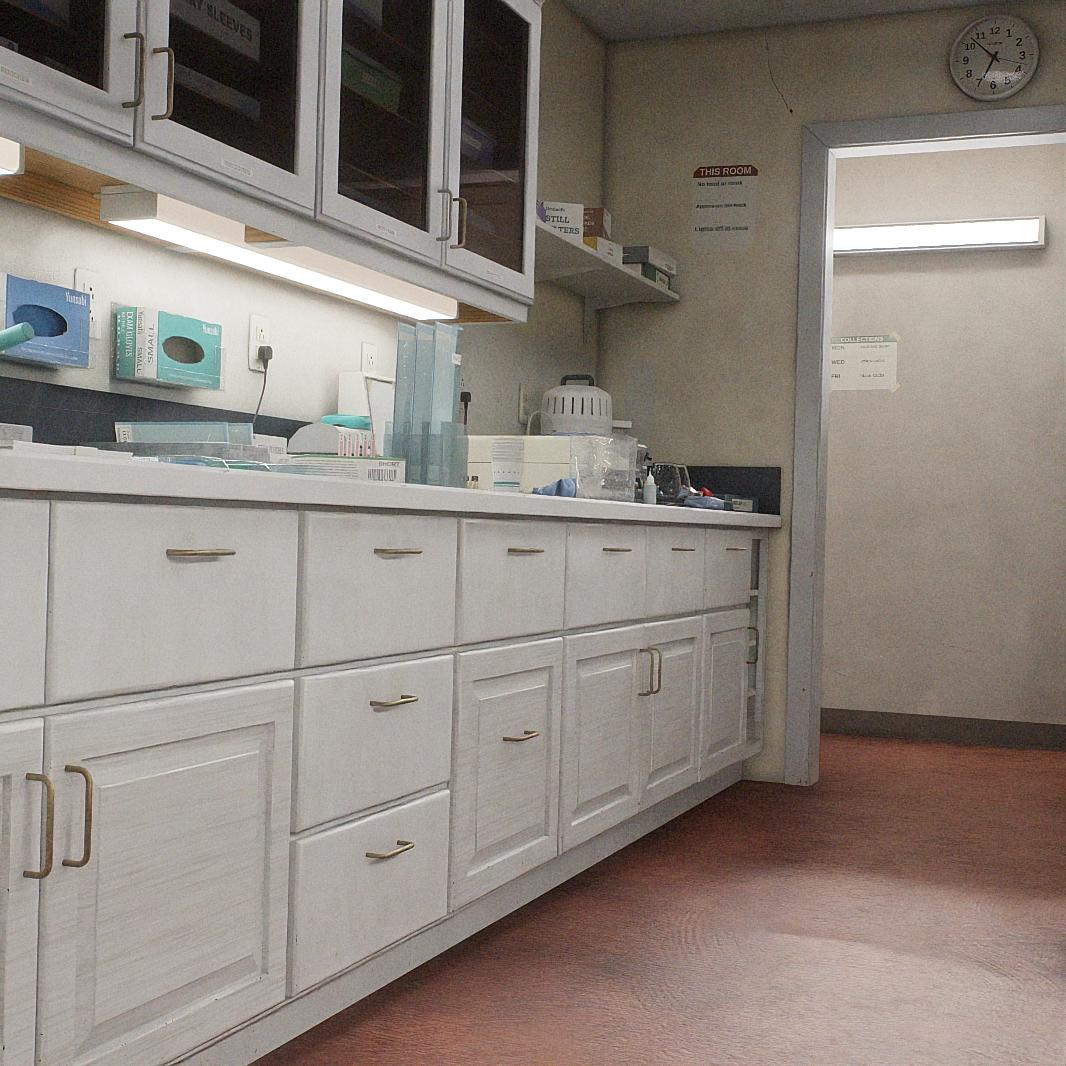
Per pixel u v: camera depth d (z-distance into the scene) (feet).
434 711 8.352
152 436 8.488
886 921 10.245
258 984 6.743
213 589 6.335
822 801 14.834
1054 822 14.058
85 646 5.577
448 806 8.555
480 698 8.962
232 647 6.479
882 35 15.548
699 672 13.352
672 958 9.211
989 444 19.277
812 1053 7.586
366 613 7.590
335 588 7.292
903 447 19.684
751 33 16.069
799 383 15.787
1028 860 12.342
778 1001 8.418
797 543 15.782
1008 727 19.152
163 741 6.038
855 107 15.647
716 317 16.188
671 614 12.573
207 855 6.349
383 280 10.731
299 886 7.064
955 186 19.463
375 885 7.758
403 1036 7.670
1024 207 19.140
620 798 11.500
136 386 9.085
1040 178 19.070
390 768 7.879
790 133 15.902
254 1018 6.850
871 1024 8.064
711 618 13.677
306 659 7.064
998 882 11.514
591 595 10.682
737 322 16.101
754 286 16.034
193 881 6.260
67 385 8.505
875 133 15.513
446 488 8.284
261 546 6.670
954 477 19.438
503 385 14.253
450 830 8.675
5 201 8.008
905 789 15.683
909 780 16.277
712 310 16.206
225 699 6.440
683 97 16.348
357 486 7.333
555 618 10.038
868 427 19.857
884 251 19.539
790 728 15.793
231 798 6.506
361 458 8.194
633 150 16.558
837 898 10.860
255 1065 7.204
